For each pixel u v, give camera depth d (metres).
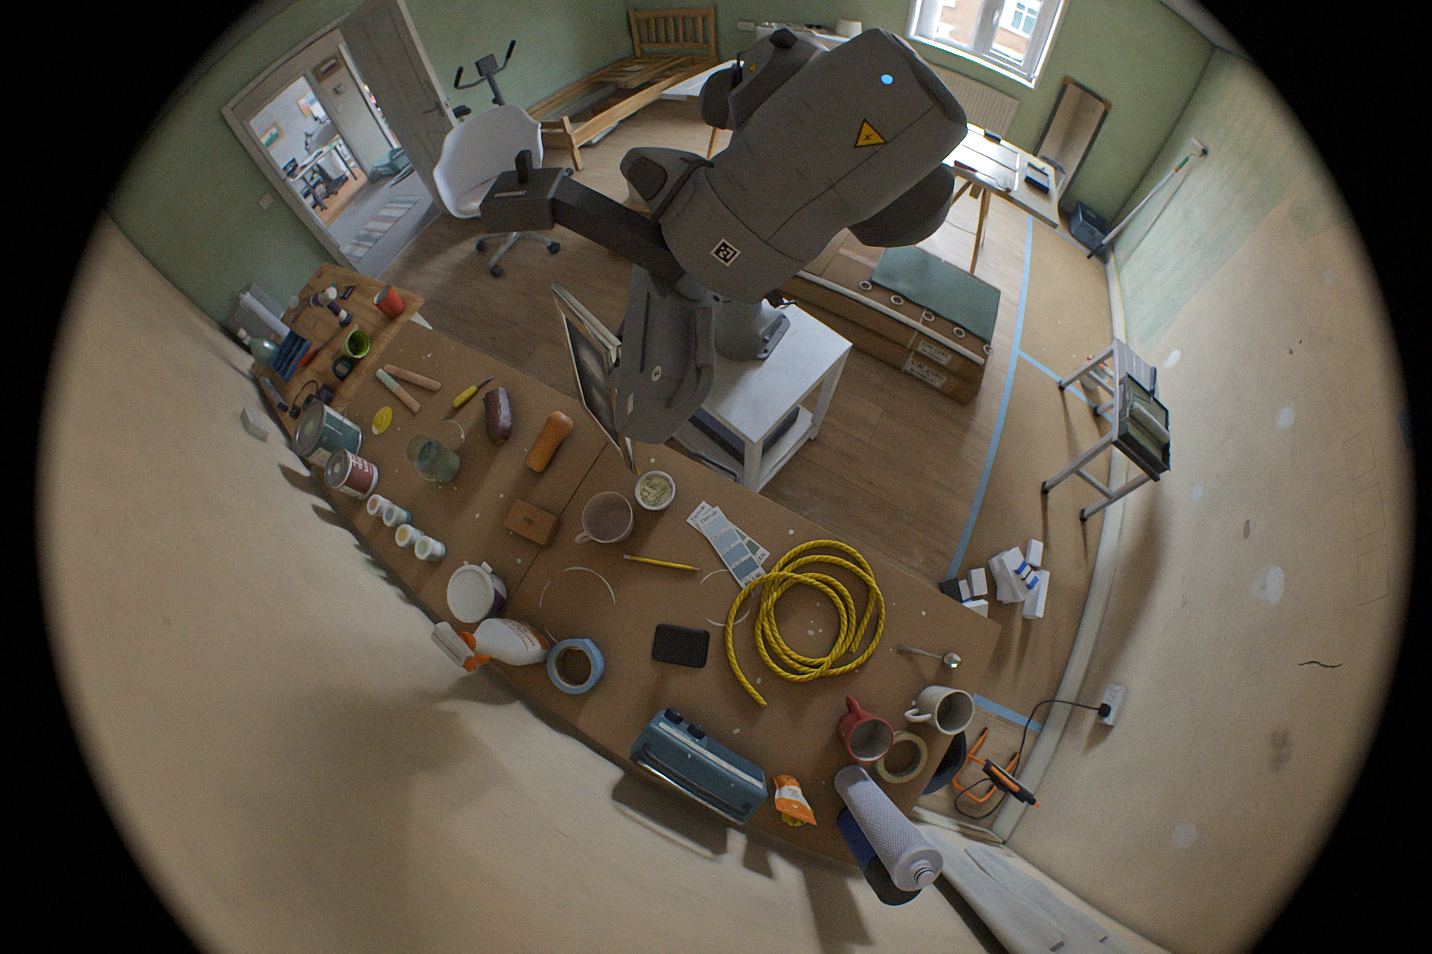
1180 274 1.114
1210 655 0.628
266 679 0.245
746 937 0.331
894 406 1.684
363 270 2.219
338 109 1.654
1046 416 1.660
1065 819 0.863
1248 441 0.657
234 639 0.236
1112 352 1.251
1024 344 1.778
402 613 0.681
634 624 0.743
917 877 0.306
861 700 0.691
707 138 2.359
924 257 1.621
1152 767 0.647
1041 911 0.395
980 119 1.931
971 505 1.556
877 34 0.098
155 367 0.288
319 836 0.153
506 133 1.522
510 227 0.185
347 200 2.796
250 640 0.262
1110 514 1.471
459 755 0.423
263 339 0.955
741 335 0.973
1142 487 1.295
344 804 0.209
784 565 0.764
